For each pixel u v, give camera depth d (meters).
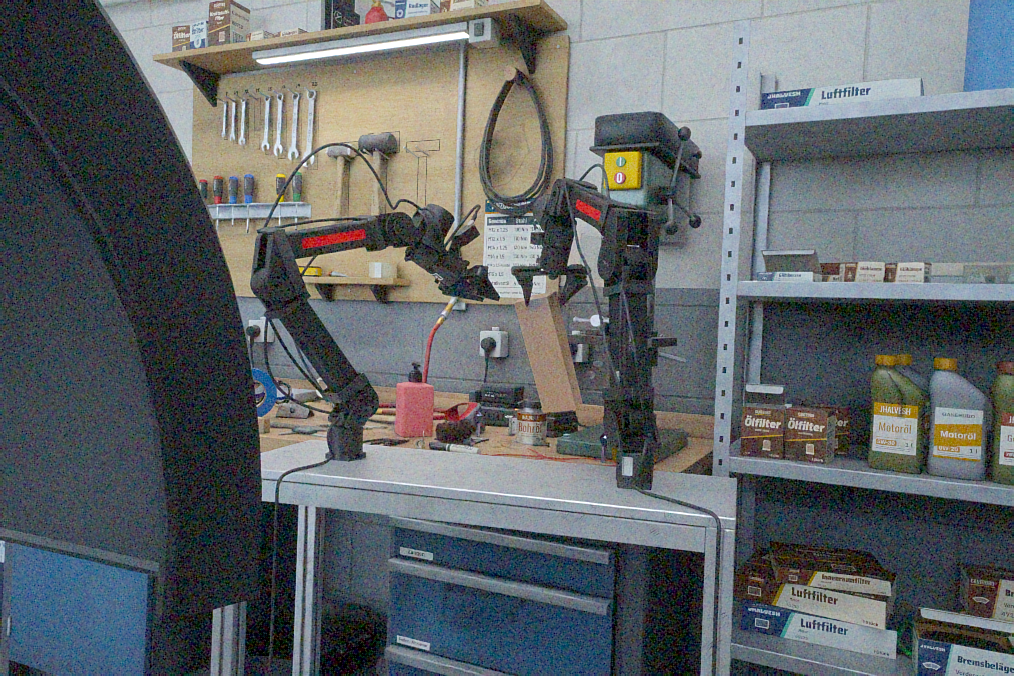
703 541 1.127
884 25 1.945
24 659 2.340
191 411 0.565
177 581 0.562
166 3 3.007
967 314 1.874
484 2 2.323
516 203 2.322
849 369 1.985
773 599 1.786
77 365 0.729
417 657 1.727
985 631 1.612
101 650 2.198
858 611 1.697
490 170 2.398
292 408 2.198
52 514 0.763
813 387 2.022
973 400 1.555
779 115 1.660
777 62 2.052
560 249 1.554
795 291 1.649
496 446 1.850
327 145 1.400
